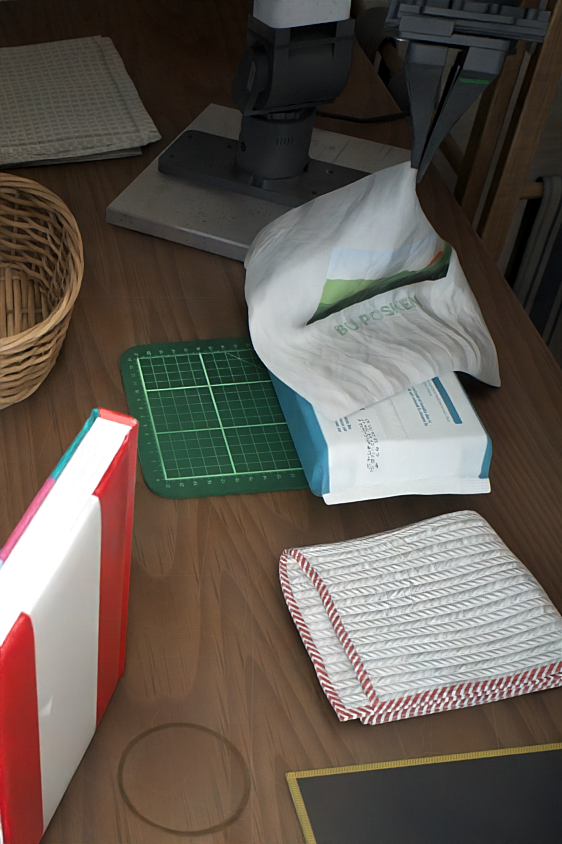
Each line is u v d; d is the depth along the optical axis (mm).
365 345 800
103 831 632
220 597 737
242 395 861
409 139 1100
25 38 1277
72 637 542
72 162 1098
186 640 716
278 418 842
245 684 692
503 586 704
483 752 652
